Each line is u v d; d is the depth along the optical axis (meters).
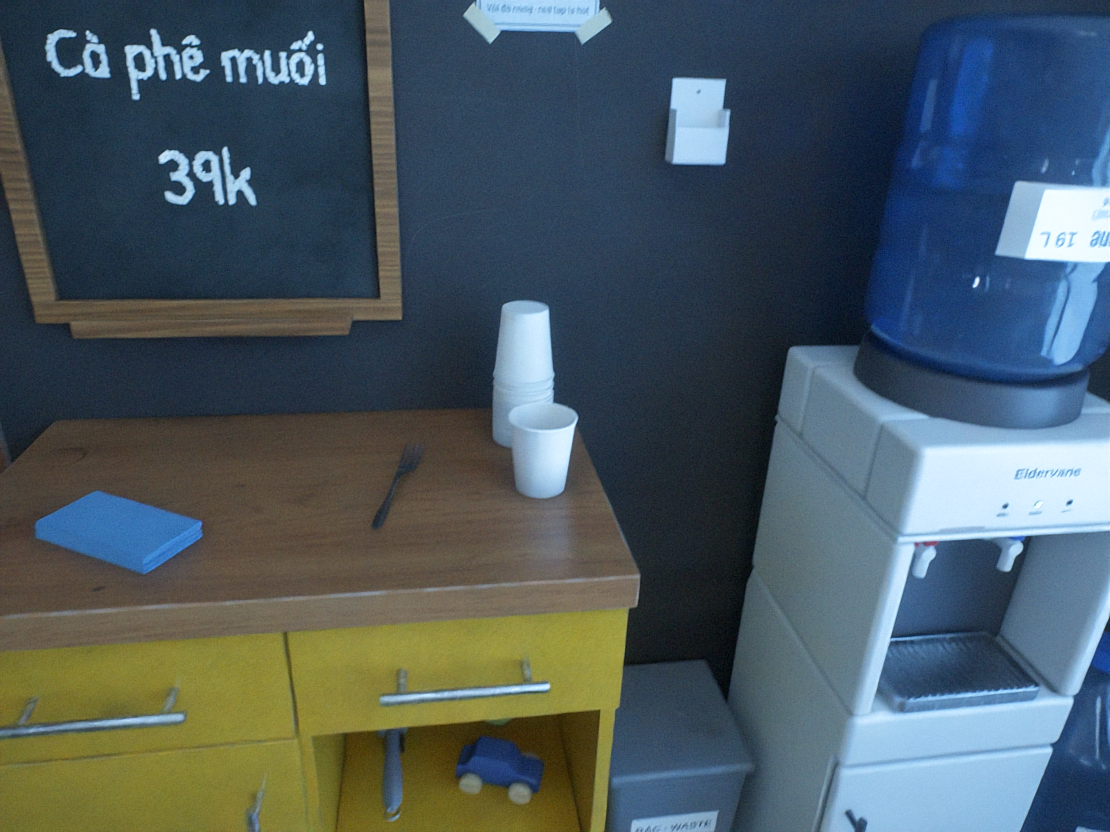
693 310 1.126
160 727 0.788
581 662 0.839
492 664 0.821
